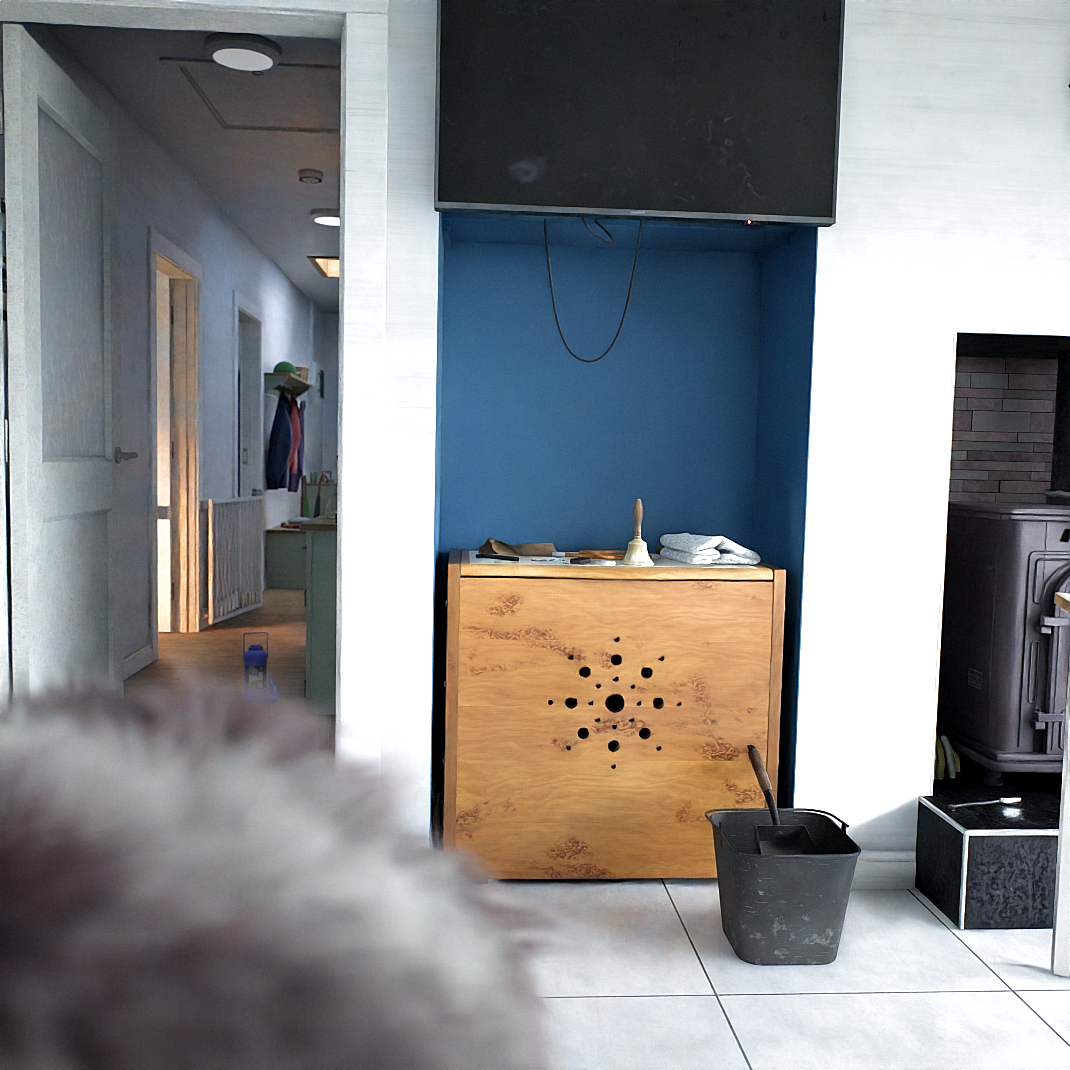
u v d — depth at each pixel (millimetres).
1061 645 2549
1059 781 2753
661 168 2380
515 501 2931
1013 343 2714
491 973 310
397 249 2411
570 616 2508
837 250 2483
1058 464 2853
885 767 2591
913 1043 1904
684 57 2364
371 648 2460
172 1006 162
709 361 2939
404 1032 211
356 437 2420
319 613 3668
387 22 2354
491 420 2908
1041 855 2374
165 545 6020
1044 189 2507
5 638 2522
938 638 2574
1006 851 2367
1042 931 2382
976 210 2499
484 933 329
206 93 4504
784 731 2660
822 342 2498
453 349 2886
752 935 2173
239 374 8116
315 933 209
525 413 2914
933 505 2548
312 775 344
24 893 178
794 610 2596
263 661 4418
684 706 2545
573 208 2372
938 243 2499
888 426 2525
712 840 2576
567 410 2921
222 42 3845
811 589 2543
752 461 2969
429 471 2455
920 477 2540
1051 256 2521
